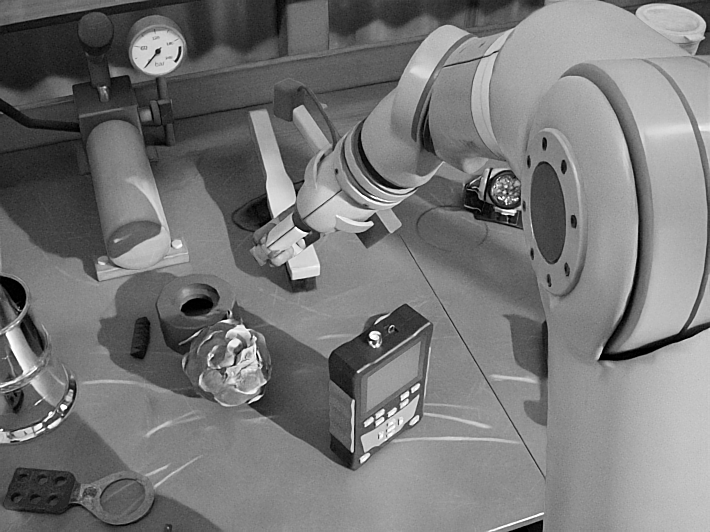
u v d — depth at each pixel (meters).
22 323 0.674
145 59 0.949
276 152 0.938
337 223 0.580
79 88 0.992
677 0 1.256
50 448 0.722
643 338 0.228
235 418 0.749
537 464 0.714
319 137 0.592
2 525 0.665
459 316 0.842
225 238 0.928
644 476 0.245
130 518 0.666
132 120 0.974
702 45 1.274
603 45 0.269
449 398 0.766
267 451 0.723
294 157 1.040
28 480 0.688
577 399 0.255
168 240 0.858
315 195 0.572
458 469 0.710
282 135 1.075
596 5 0.301
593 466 0.256
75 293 0.864
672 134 0.209
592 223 0.222
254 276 0.883
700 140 0.210
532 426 0.743
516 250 0.915
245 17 1.127
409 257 0.906
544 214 0.249
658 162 0.206
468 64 0.376
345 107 1.125
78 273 0.886
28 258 0.903
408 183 0.534
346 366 0.624
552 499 0.282
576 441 0.261
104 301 0.855
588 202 0.222
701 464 0.239
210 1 1.079
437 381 0.781
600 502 0.258
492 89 0.313
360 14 1.174
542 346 0.813
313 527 0.669
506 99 0.299
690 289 0.215
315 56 1.107
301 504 0.685
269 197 0.903
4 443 0.719
